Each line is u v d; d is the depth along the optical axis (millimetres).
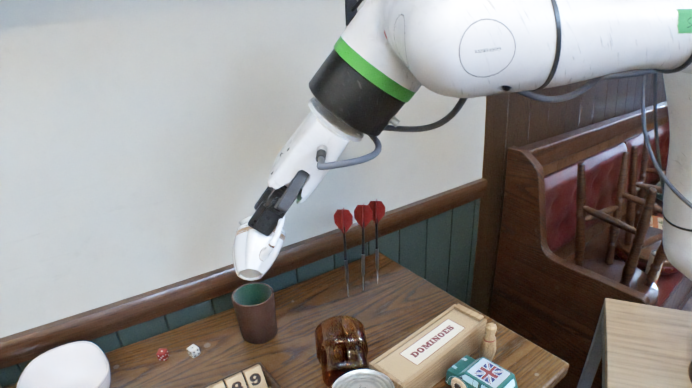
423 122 996
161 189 688
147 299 703
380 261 953
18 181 546
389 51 409
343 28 802
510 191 1250
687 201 555
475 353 663
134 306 690
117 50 584
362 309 792
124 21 577
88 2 537
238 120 736
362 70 421
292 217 859
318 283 880
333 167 426
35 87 528
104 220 643
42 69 527
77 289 641
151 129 651
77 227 619
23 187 553
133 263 691
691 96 523
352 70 426
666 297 1287
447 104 1027
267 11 706
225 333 734
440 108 1016
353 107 438
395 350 616
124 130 625
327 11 772
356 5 775
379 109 444
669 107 576
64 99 558
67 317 639
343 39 434
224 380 546
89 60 564
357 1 769
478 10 275
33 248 582
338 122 481
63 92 554
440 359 593
